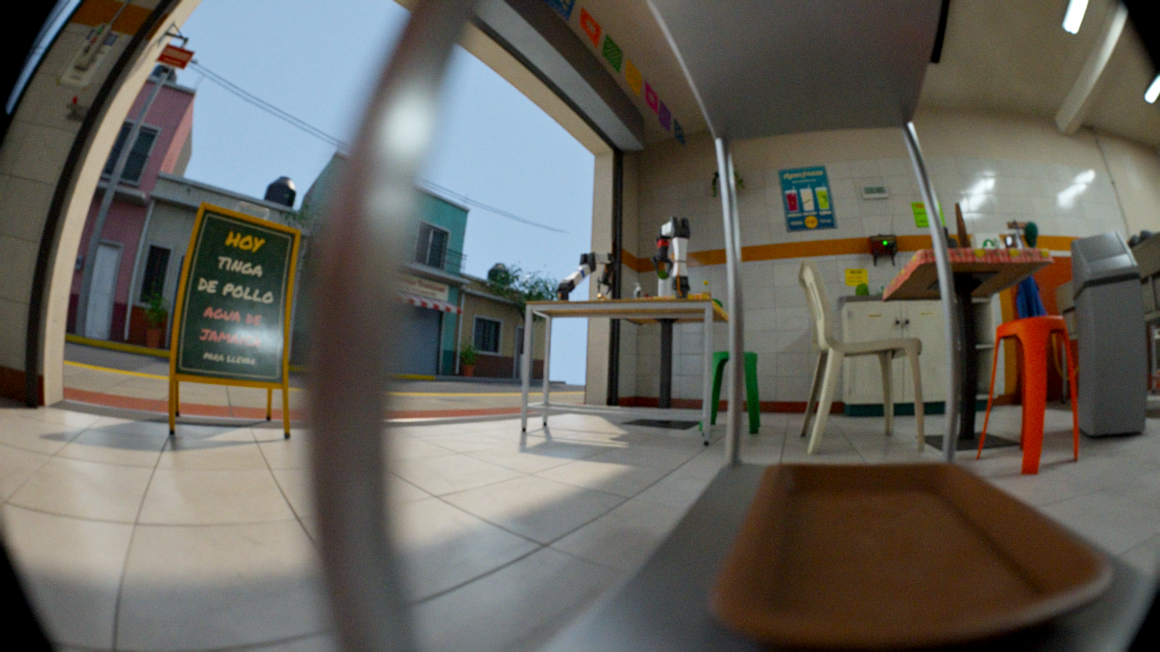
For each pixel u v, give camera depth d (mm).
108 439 301
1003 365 1693
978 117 1766
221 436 725
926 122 2161
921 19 220
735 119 572
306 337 56
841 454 1130
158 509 245
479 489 813
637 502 786
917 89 349
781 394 2876
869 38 300
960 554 141
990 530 145
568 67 2293
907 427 1515
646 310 1851
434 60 70
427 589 364
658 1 341
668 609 179
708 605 179
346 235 59
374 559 56
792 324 2894
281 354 978
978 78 1419
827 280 2750
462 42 80
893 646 76
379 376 64
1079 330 532
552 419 2298
